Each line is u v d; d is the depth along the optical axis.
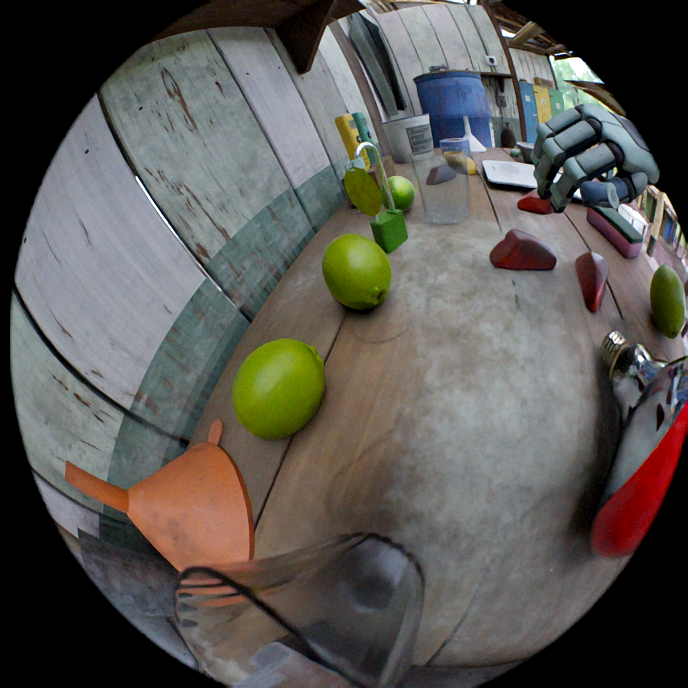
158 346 0.163
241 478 0.136
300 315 0.226
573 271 0.122
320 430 0.142
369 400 0.142
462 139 0.372
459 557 0.065
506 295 0.143
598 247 0.114
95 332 0.092
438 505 0.088
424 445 0.111
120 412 0.118
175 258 0.169
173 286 0.173
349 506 0.105
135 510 0.059
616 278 0.088
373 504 0.101
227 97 0.141
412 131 0.397
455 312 0.154
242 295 0.261
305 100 0.264
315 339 0.196
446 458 0.101
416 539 0.081
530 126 1.584
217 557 0.079
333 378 0.163
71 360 0.063
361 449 0.124
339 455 0.126
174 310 0.178
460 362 0.130
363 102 0.448
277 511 0.114
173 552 0.062
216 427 0.174
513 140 0.796
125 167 0.076
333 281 0.158
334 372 0.166
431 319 0.159
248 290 0.269
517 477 0.077
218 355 0.237
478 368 0.123
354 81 0.381
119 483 0.095
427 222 0.245
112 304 0.109
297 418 0.117
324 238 0.325
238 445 0.158
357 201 0.197
